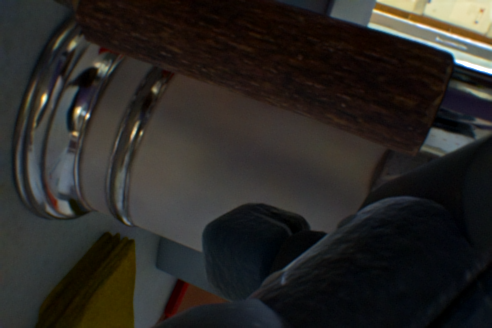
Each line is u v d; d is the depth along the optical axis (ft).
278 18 0.450
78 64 0.642
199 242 0.680
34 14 0.594
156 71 0.660
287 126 0.633
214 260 0.295
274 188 0.612
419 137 0.430
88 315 0.920
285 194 0.610
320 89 0.441
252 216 0.298
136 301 1.380
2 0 0.541
